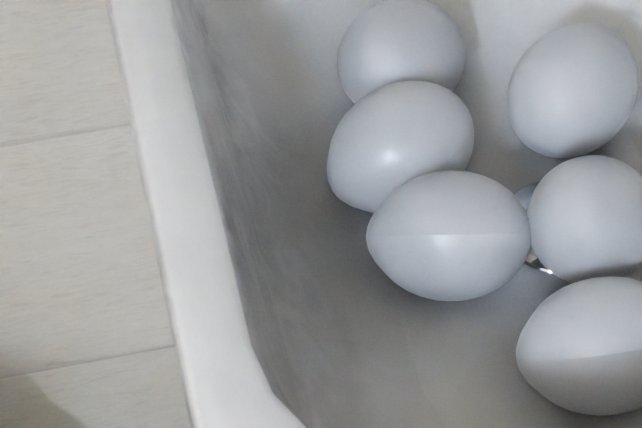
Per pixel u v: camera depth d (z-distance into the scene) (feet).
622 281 2.725
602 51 3.032
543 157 3.153
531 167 3.138
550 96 3.008
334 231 3.040
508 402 2.821
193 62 2.757
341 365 2.820
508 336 2.904
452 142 2.958
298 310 2.812
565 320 2.682
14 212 4.190
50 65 3.878
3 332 4.500
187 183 2.520
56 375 4.671
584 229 2.783
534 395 2.829
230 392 2.288
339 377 2.793
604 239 2.787
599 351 2.655
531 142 3.062
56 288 4.419
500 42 3.339
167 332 4.635
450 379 2.853
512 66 3.299
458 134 2.967
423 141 2.935
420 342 2.901
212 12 3.184
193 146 2.568
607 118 3.029
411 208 2.838
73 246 4.319
